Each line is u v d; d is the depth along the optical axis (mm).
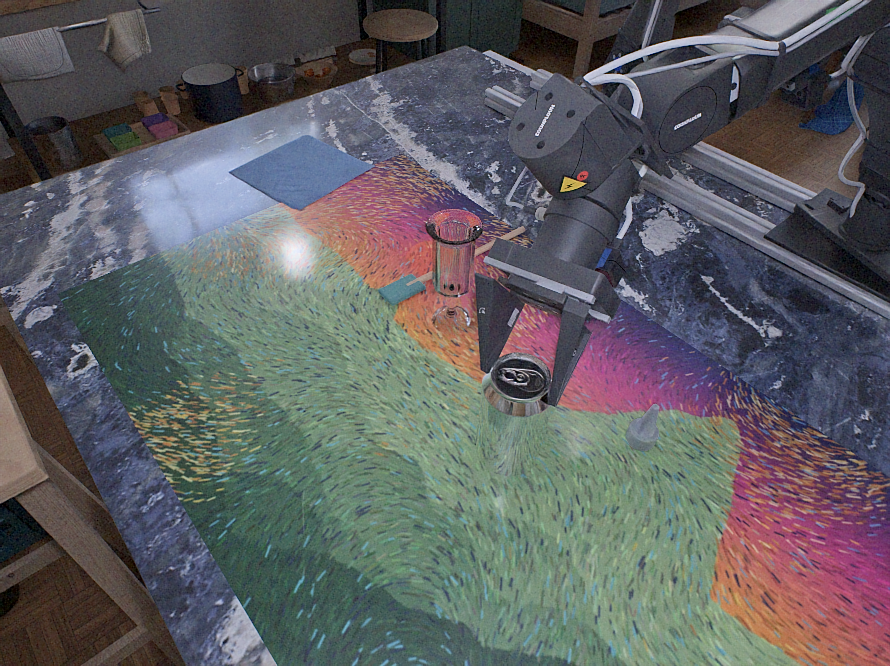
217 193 900
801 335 721
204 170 944
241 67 2478
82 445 591
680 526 544
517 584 504
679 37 3430
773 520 550
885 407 648
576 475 578
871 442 616
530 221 870
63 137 1944
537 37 3378
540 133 408
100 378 650
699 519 549
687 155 989
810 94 681
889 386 669
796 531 543
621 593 501
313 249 809
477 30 2828
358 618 482
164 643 1052
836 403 650
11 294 738
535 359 516
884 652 474
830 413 641
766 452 601
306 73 2456
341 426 611
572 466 585
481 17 2794
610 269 522
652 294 766
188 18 2378
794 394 657
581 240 454
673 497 564
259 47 2636
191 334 695
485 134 1046
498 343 521
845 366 688
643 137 424
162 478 568
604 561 520
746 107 451
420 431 609
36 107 2213
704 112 446
